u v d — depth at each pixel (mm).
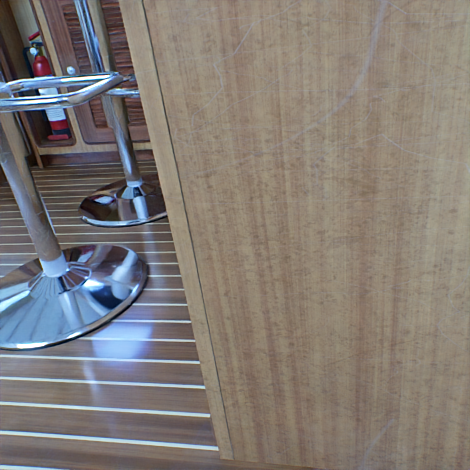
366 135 381
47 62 1785
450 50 339
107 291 1007
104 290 1010
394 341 487
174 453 664
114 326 935
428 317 464
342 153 392
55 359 870
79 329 918
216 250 467
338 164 398
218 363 552
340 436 579
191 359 825
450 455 561
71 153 1923
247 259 466
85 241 1287
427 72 349
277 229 442
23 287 1047
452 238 415
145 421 719
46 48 1657
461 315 456
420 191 398
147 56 379
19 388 816
